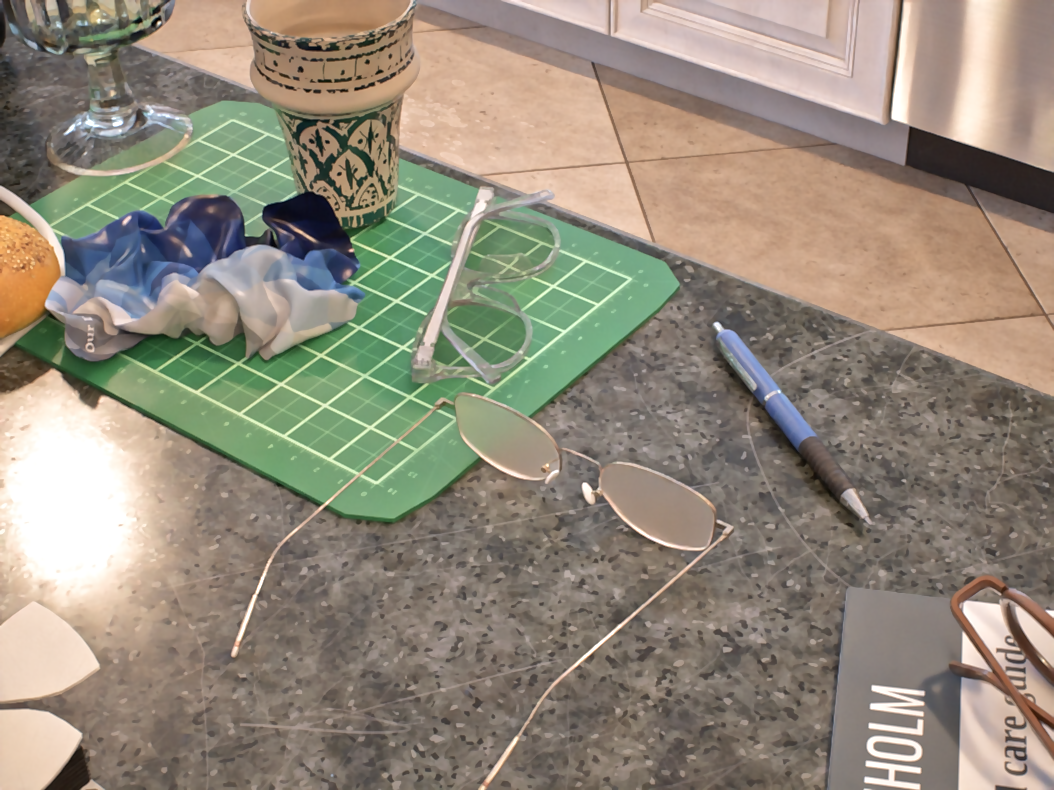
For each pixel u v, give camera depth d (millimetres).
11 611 709
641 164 2711
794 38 2612
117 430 794
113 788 640
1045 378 2296
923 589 708
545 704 666
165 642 695
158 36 3059
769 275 2483
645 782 638
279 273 829
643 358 826
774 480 759
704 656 683
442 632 696
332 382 813
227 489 762
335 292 835
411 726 660
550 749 650
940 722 648
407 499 751
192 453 781
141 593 715
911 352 825
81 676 616
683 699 667
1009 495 749
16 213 926
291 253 866
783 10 2588
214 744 655
